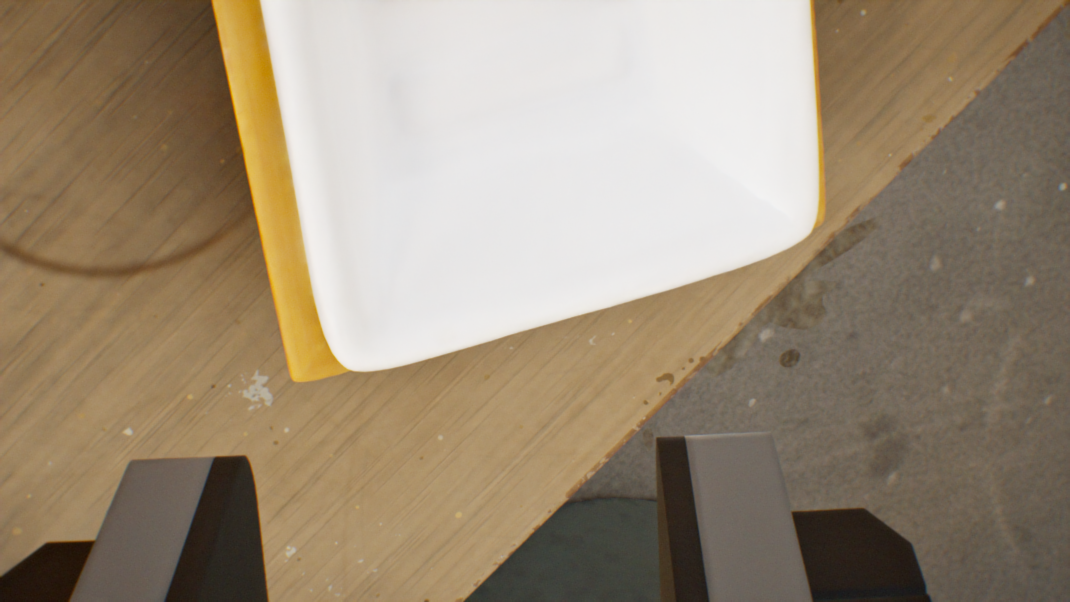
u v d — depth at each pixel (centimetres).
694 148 38.1
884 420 146.4
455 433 42.9
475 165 37.6
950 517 152.7
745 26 36.0
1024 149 140.3
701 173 37.9
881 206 138.3
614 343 43.2
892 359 144.3
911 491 150.2
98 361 39.4
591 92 37.8
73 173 37.6
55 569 12.6
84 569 11.7
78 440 40.0
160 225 38.7
